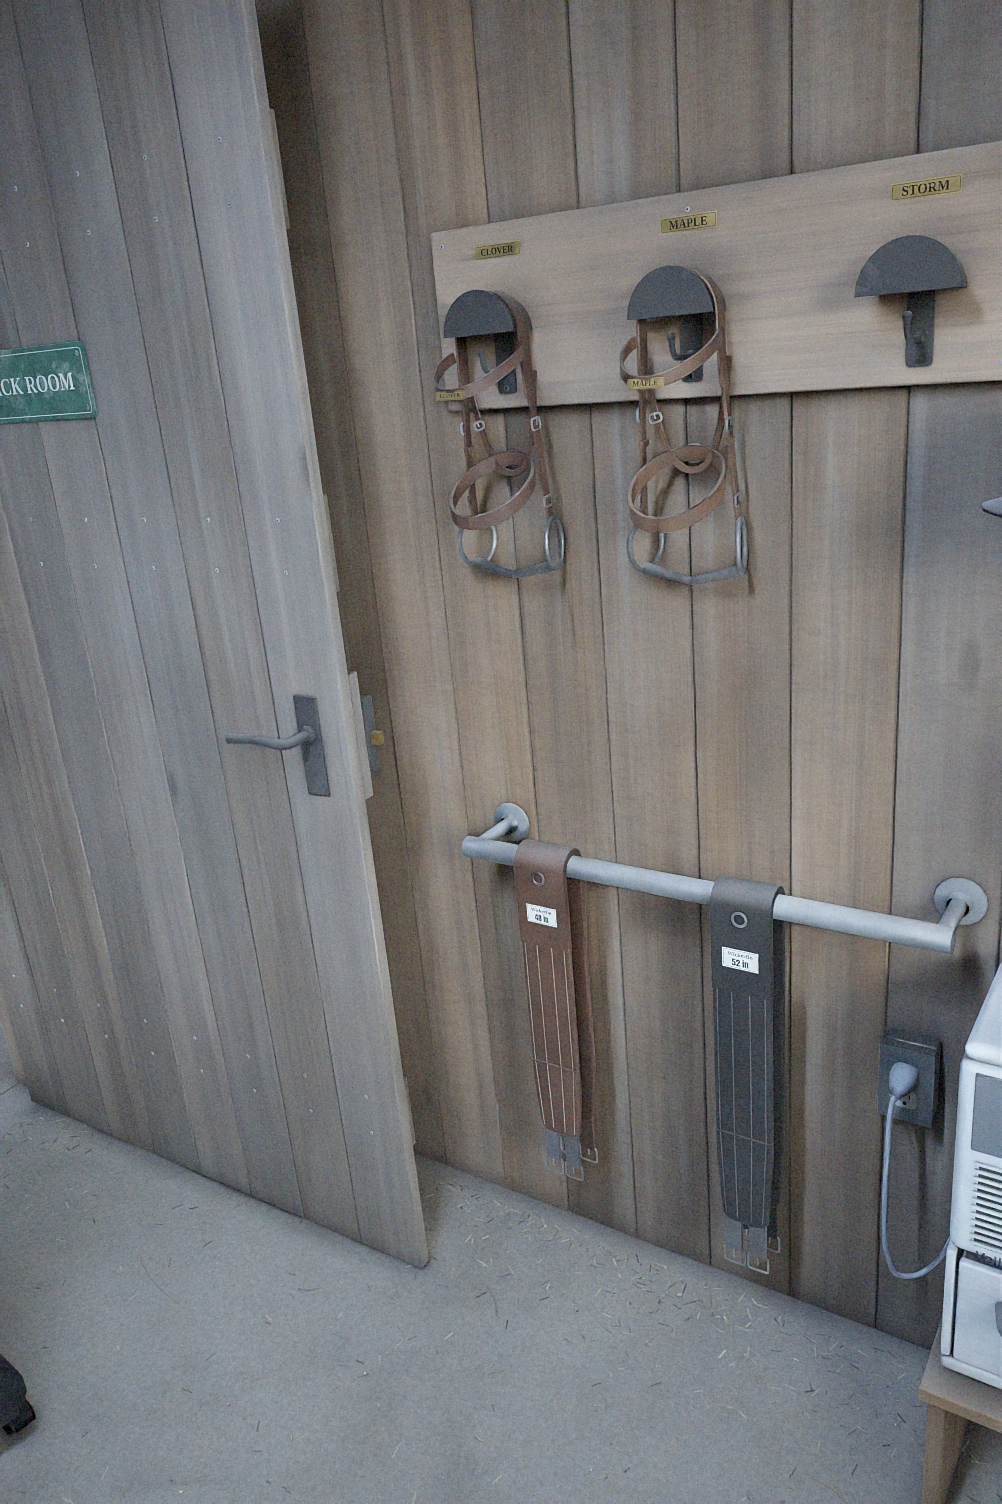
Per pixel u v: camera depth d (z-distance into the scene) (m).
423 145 1.566
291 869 1.842
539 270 1.509
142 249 1.567
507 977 2.018
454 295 1.591
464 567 1.769
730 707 1.600
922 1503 1.514
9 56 1.577
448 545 1.771
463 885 2.001
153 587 1.789
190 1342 1.930
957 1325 1.410
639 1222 2.043
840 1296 1.848
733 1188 1.707
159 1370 1.881
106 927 2.190
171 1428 1.775
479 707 1.846
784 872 1.641
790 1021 1.728
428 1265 2.046
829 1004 1.674
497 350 1.580
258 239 1.459
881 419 1.361
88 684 1.962
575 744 1.767
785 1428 1.684
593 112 1.424
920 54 1.219
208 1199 2.259
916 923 1.429
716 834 1.682
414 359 1.691
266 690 1.732
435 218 1.594
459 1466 1.673
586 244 1.462
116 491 1.760
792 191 1.307
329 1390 1.816
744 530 1.492
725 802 1.656
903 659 1.443
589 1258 2.028
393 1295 1.987
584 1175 2.081
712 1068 1.835
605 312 1.479
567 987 1.754
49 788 2.133
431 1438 1.720
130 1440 1.762
